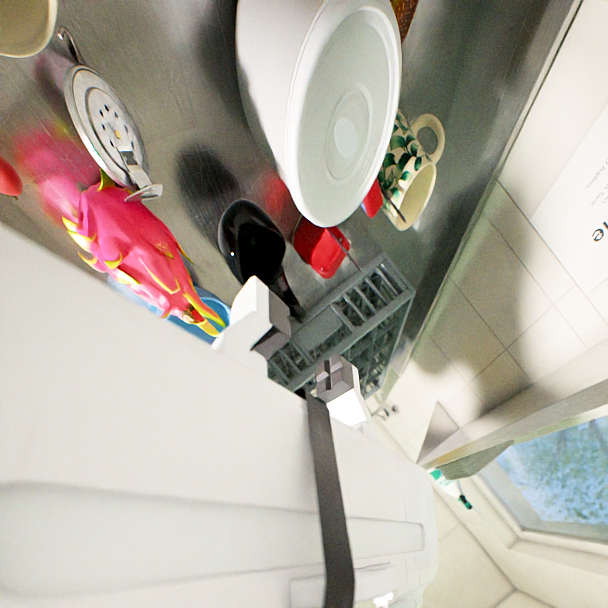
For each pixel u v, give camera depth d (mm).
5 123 198
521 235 486
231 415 57
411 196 436
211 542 51
